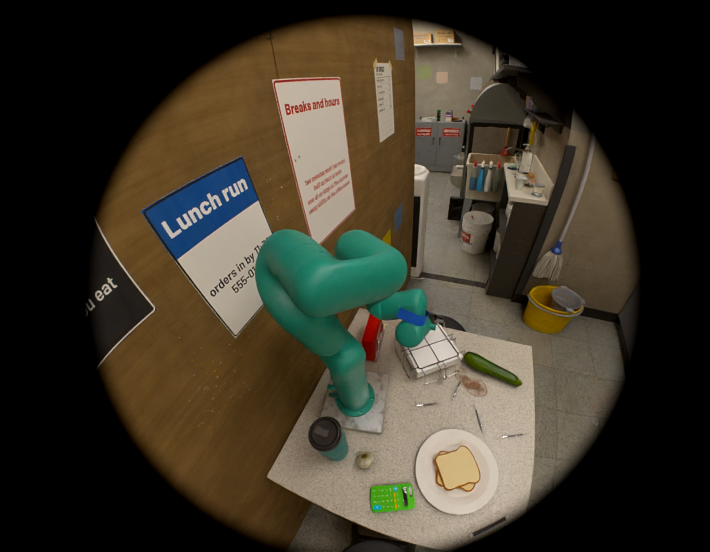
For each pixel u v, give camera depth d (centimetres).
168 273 34.3
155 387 34.6
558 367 149.2
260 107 42.4
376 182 104.0
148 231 30.3
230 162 39.9
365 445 67.2
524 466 57.3
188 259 36.9
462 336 91.6
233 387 51.1
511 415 68.2
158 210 30.9
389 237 138.4
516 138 225.9
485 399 73.0
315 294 29.1
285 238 35.0
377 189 106.7
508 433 64.6
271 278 37.8
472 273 228.4
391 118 104.7
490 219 238.9
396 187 132.0
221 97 34.6
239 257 46.5
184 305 37.7
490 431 65.8
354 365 54.2
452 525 49.8
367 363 87.2
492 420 68.0
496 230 224.8
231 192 41.6
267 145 46.5
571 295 161.3
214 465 48.2
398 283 38.4
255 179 46.0
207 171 36.5
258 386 59.0
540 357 156.7
